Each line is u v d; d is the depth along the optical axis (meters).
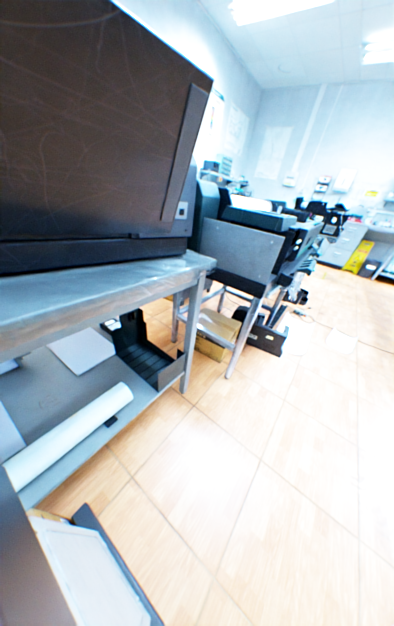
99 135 0.228
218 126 3.322
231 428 0.902
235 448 0.833
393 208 3.413
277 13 2.068
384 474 0.839
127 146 0.253
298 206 2.103
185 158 0.309
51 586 0.171
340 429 0.984
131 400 0.717
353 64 2.720
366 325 2.018
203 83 0.246
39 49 0.162
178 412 0.926
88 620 0.222
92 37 0.172
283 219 0.512
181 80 0.231
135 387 0.764
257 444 0.861
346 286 3.058
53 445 0.502
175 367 0.767
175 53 0.210
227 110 3.316
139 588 0.475
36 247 0.304
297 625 0.502
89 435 0.601
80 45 0.172
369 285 3.315
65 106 0.195
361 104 3.123
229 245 0.596
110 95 0.207
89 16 0.163
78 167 0.241
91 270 0.372
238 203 0.888
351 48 2.471
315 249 1.182
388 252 3.676
